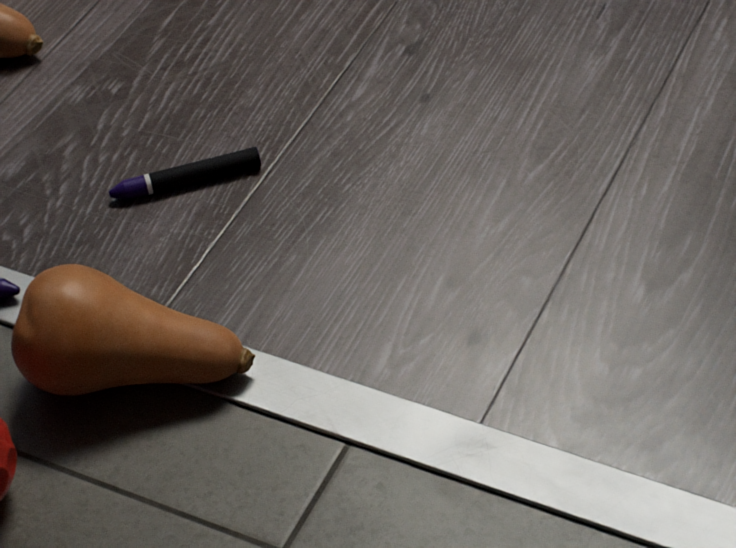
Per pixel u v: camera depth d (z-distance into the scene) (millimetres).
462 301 883
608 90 1000
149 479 812
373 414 828
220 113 1010
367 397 836
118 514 798
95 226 945
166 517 795
